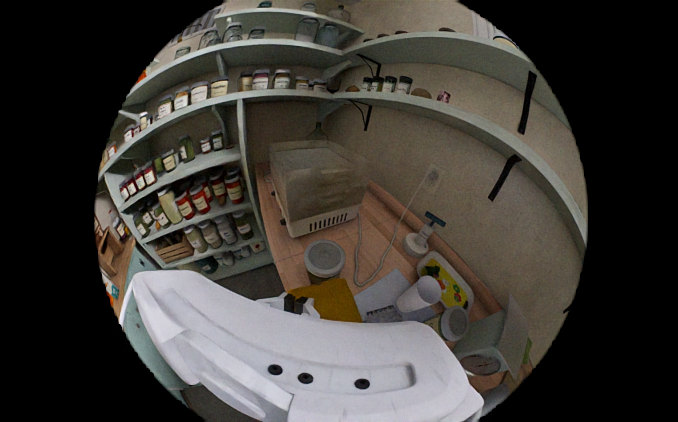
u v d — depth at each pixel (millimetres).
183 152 395
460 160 344
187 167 406
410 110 375
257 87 372
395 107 423
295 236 436
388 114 521
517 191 187
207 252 717
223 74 274
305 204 375
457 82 211
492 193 270
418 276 405
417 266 414
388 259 448
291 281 342
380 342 50
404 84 300
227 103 385
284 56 367
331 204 501
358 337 55
